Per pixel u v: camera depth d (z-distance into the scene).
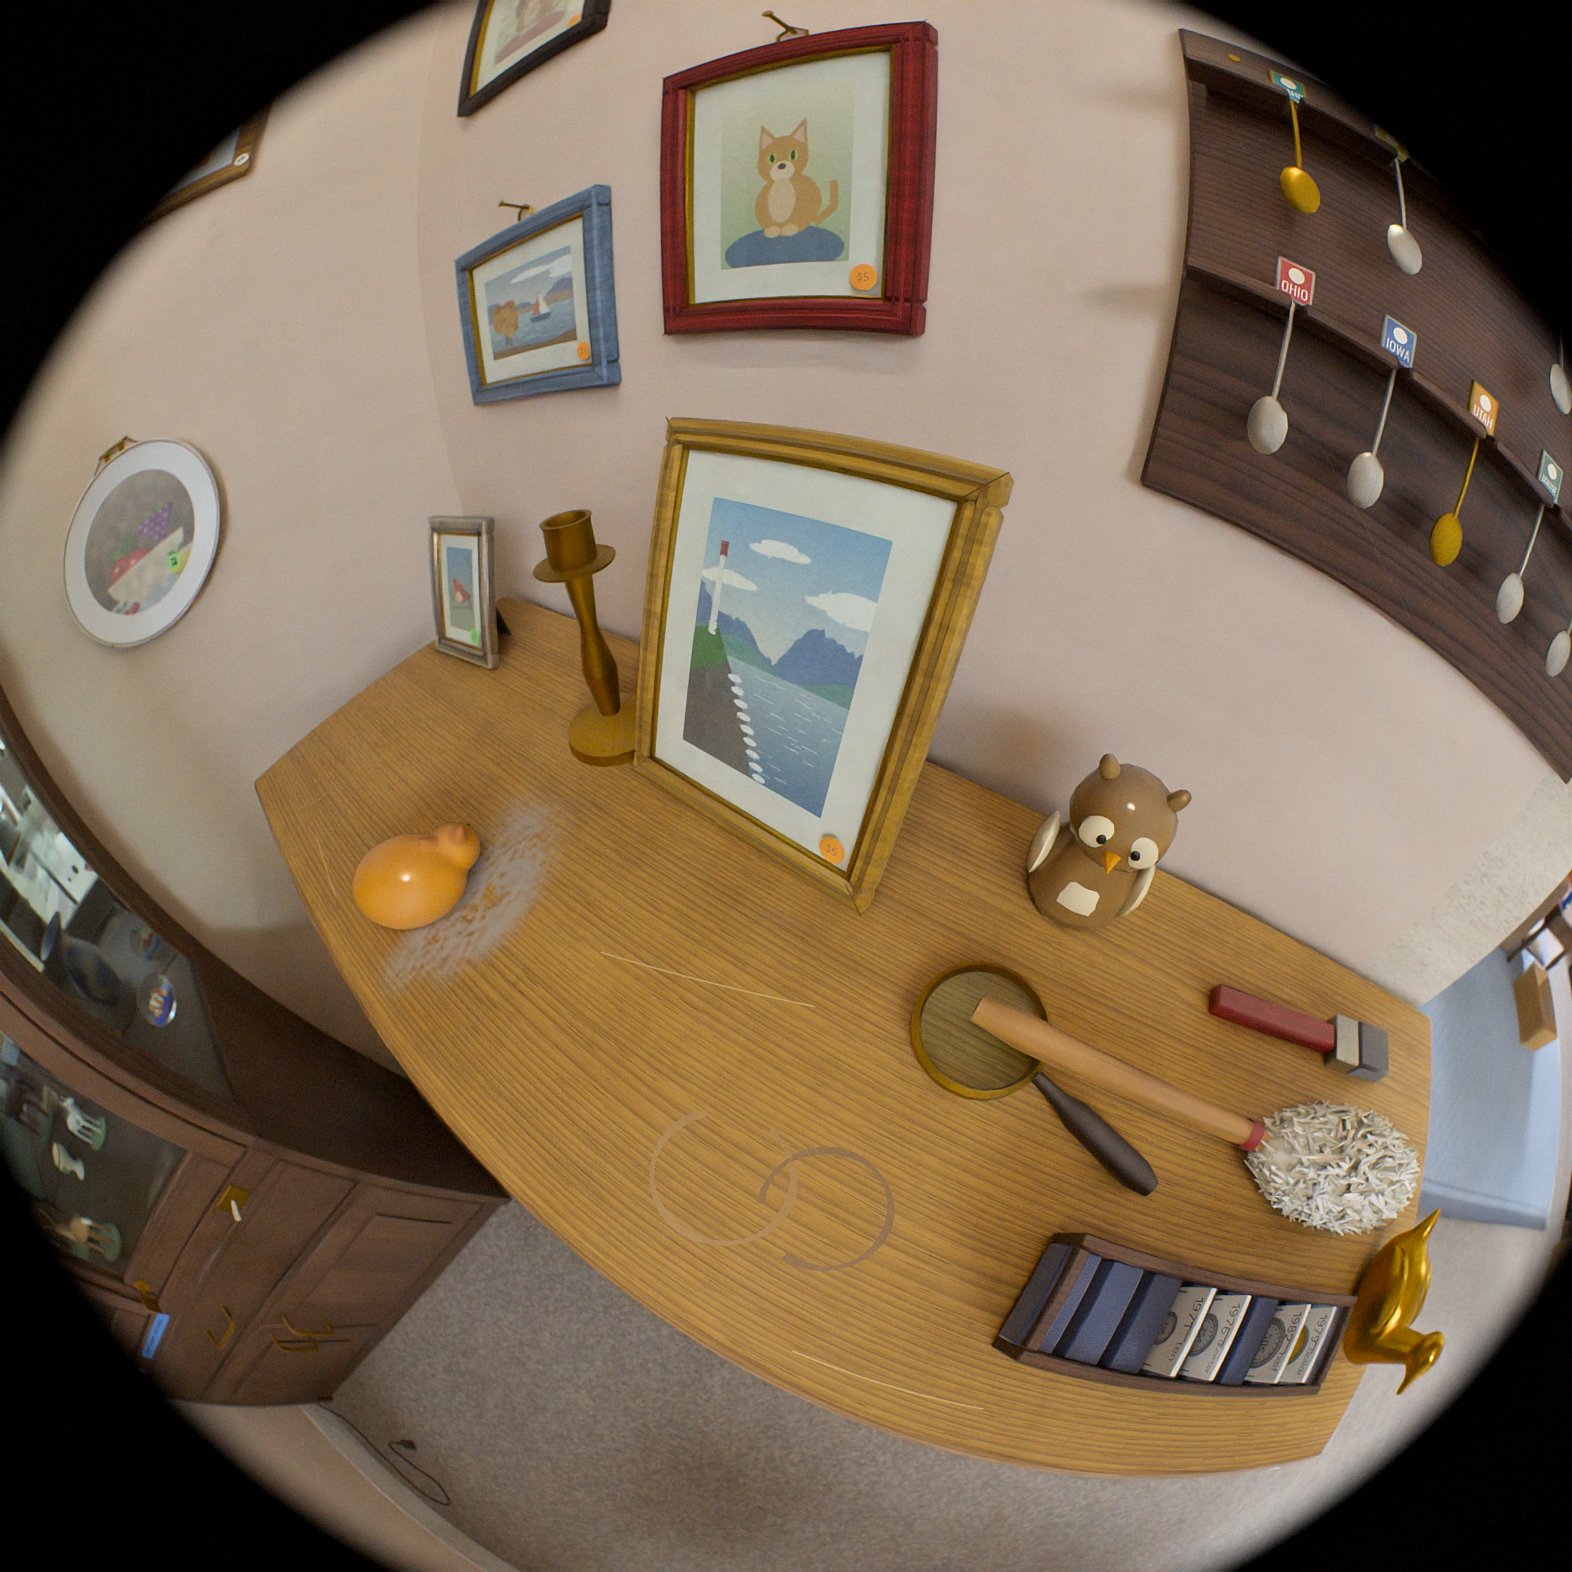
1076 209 0.141
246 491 0.326
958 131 0.127
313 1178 0.349
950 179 0.157
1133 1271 0.170
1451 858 0.208
